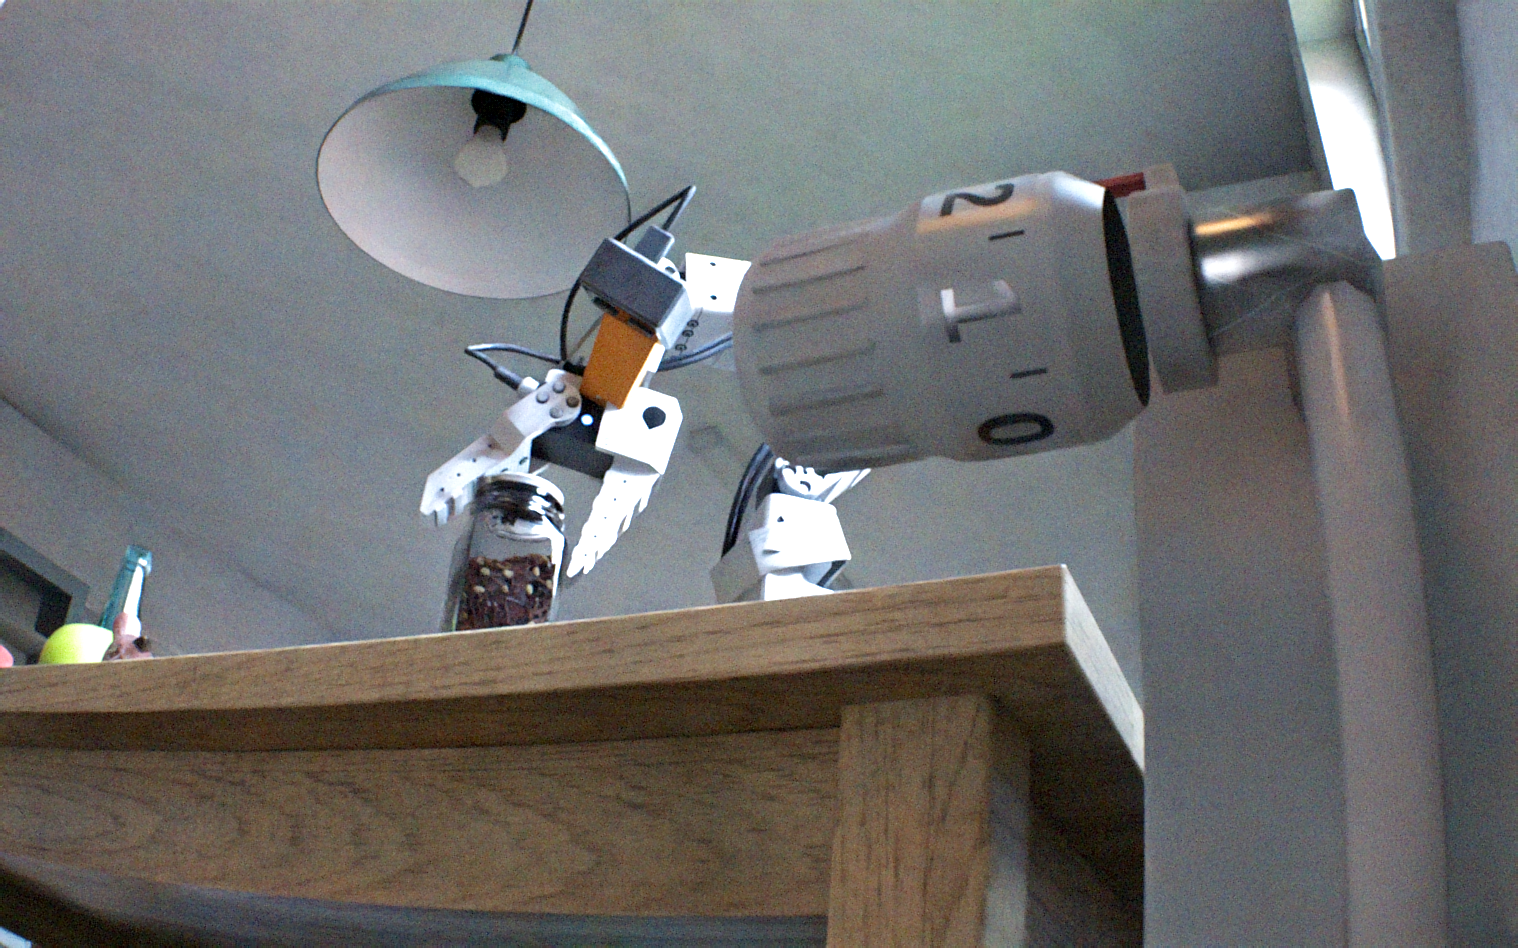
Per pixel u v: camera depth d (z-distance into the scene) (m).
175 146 2.769
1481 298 0.258
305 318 3.330
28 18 2.393
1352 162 1.769
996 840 0.420
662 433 0.624
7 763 0.673
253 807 0.571
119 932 1.509
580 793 0.504
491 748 0.532
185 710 0.550
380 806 0.541
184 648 4.445
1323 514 0.203
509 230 1.515
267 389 3.647
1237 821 0.231
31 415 3.902
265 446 3.936
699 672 0.449
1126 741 0.476
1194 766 0.240
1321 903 0.216
